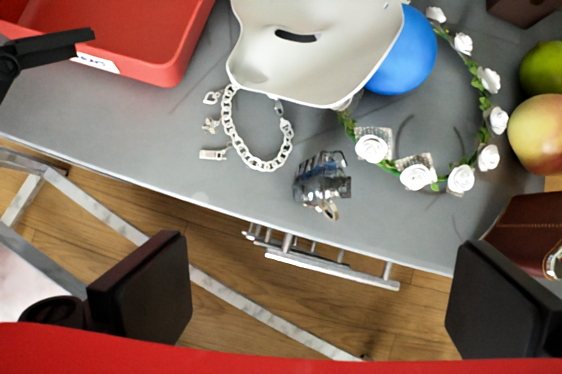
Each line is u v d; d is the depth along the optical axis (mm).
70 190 825
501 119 280
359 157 260
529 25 330
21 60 128
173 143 250
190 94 258
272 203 257
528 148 269
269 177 260
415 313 1097
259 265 1026
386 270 369
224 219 1027
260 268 1026
